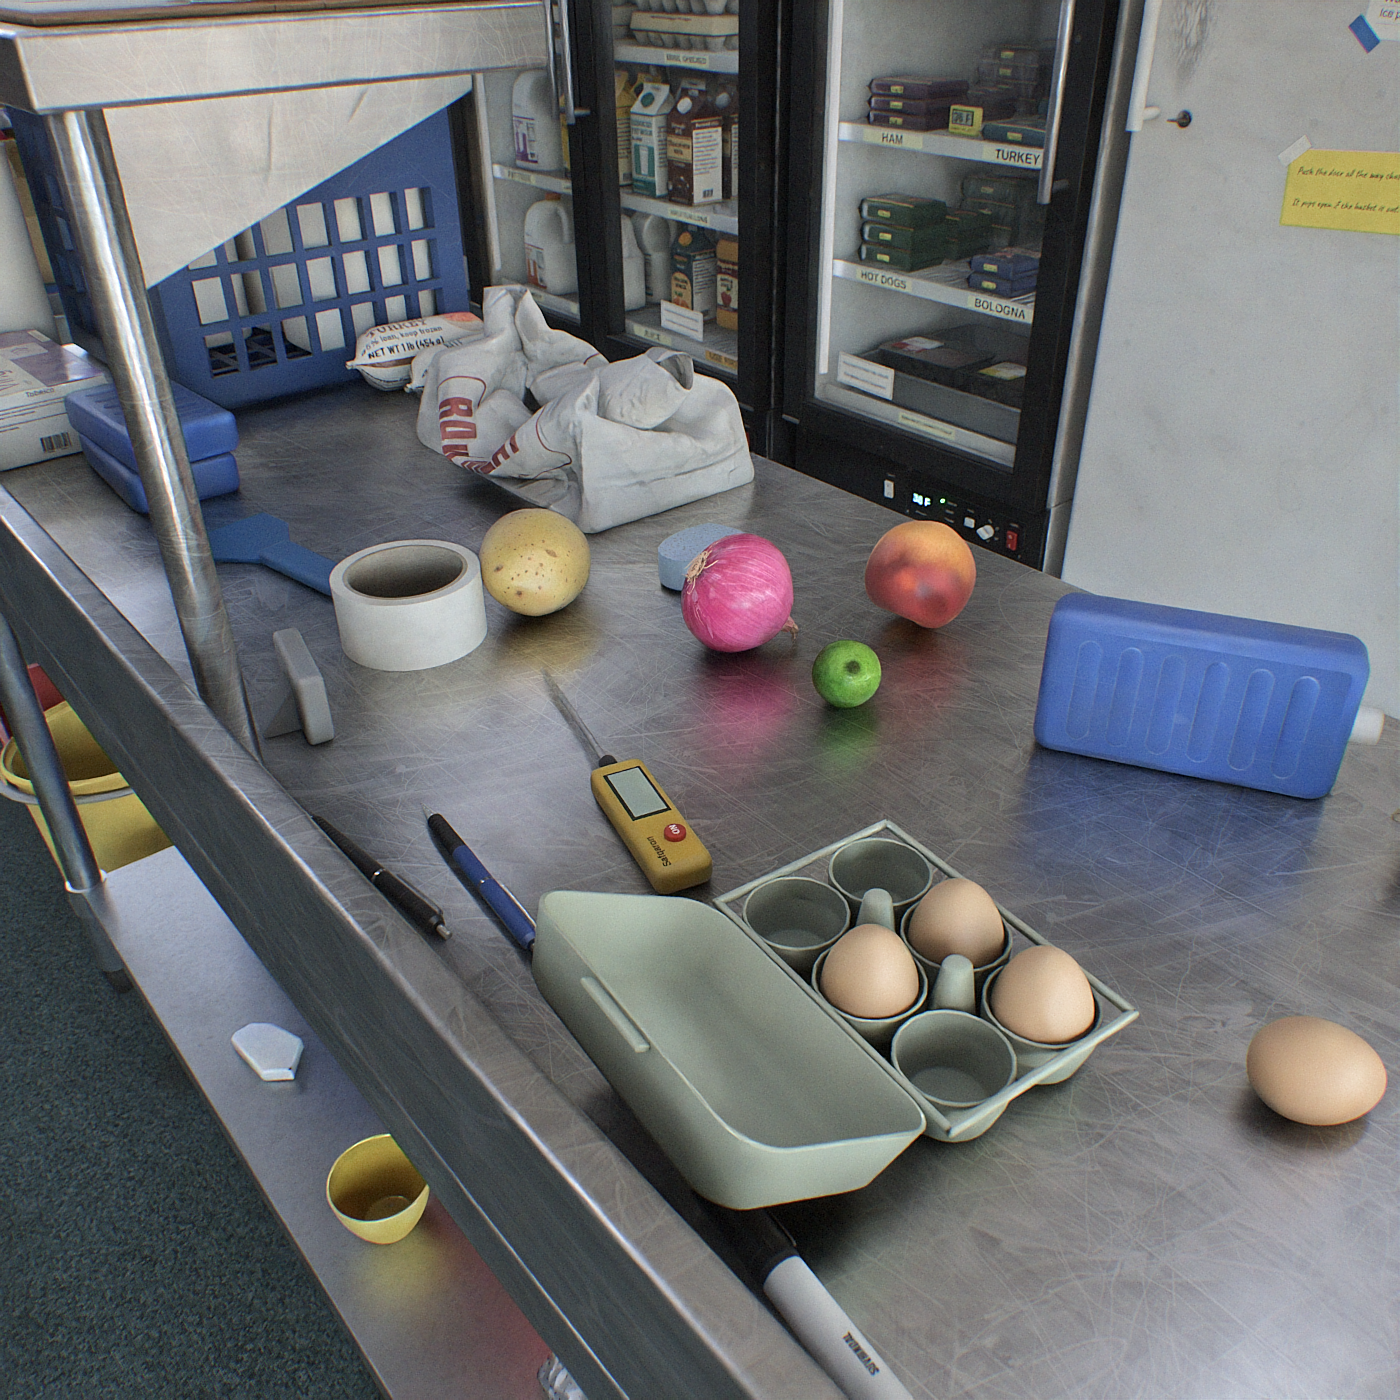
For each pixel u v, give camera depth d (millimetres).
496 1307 1158
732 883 622
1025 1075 505
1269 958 573
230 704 672
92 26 493
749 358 2698
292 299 1329
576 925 511
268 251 1372
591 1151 382
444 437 1061
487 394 1087
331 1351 1327
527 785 695
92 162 525
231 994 1501
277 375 1254
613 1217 363
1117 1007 507
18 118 1269
